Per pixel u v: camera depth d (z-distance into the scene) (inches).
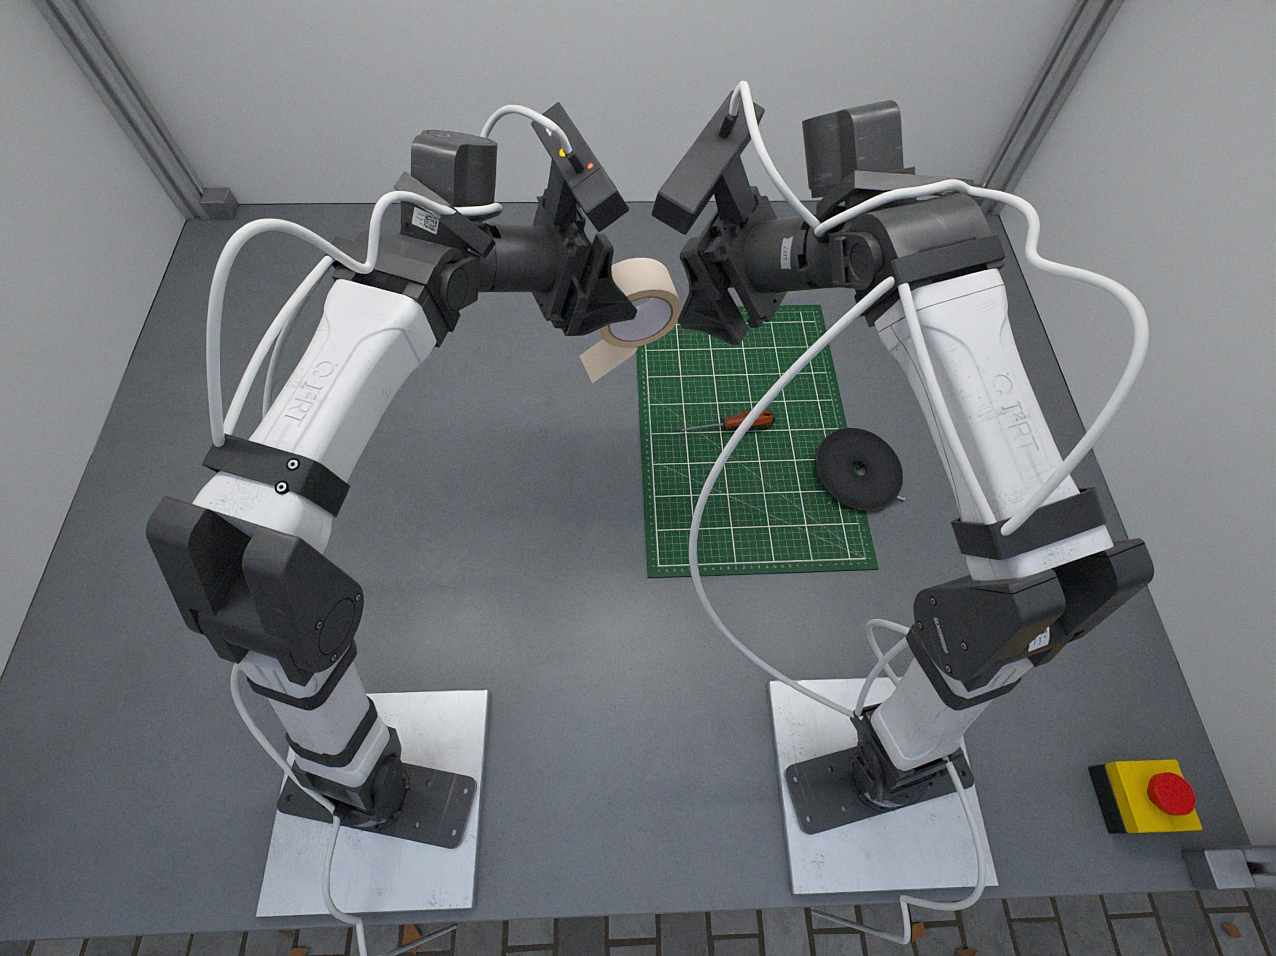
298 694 19.29
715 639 33.51
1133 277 35.85
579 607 34.12
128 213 40.84
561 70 39.89
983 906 57.98
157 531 15.67
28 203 33.90
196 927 27.49
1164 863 29.33
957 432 16.63
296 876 27.86
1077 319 40.29
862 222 17.41
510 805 29.84
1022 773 30.91
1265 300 28.57
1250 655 29.58
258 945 55.56
